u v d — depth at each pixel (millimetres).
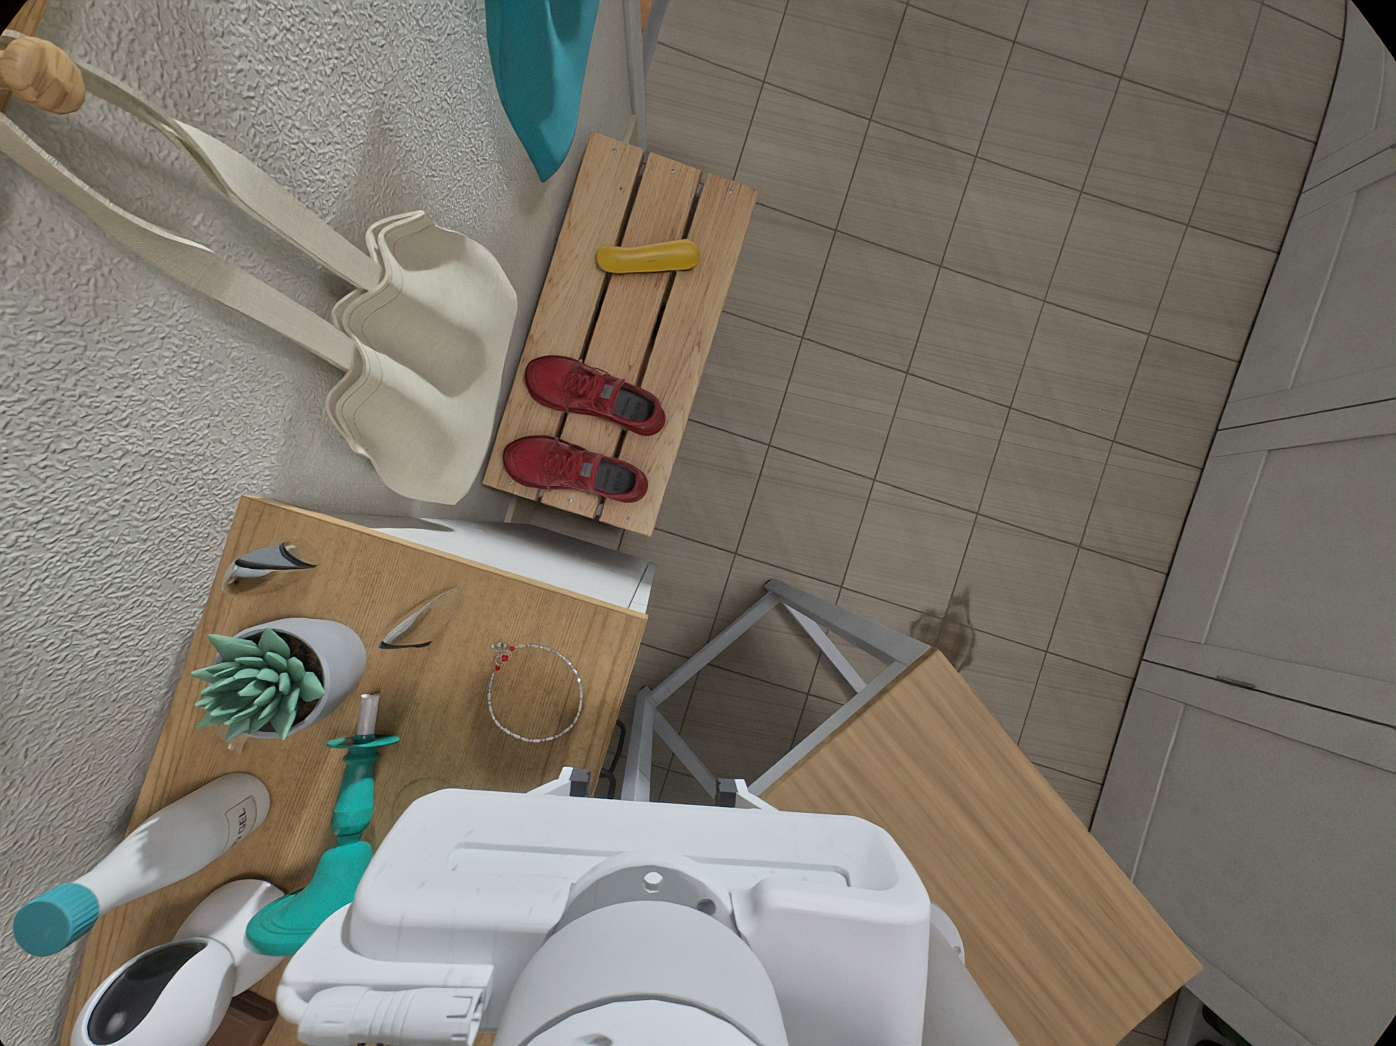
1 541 306
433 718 440
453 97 571
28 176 271
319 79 411
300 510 442
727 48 1387
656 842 198
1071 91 1428
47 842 389
